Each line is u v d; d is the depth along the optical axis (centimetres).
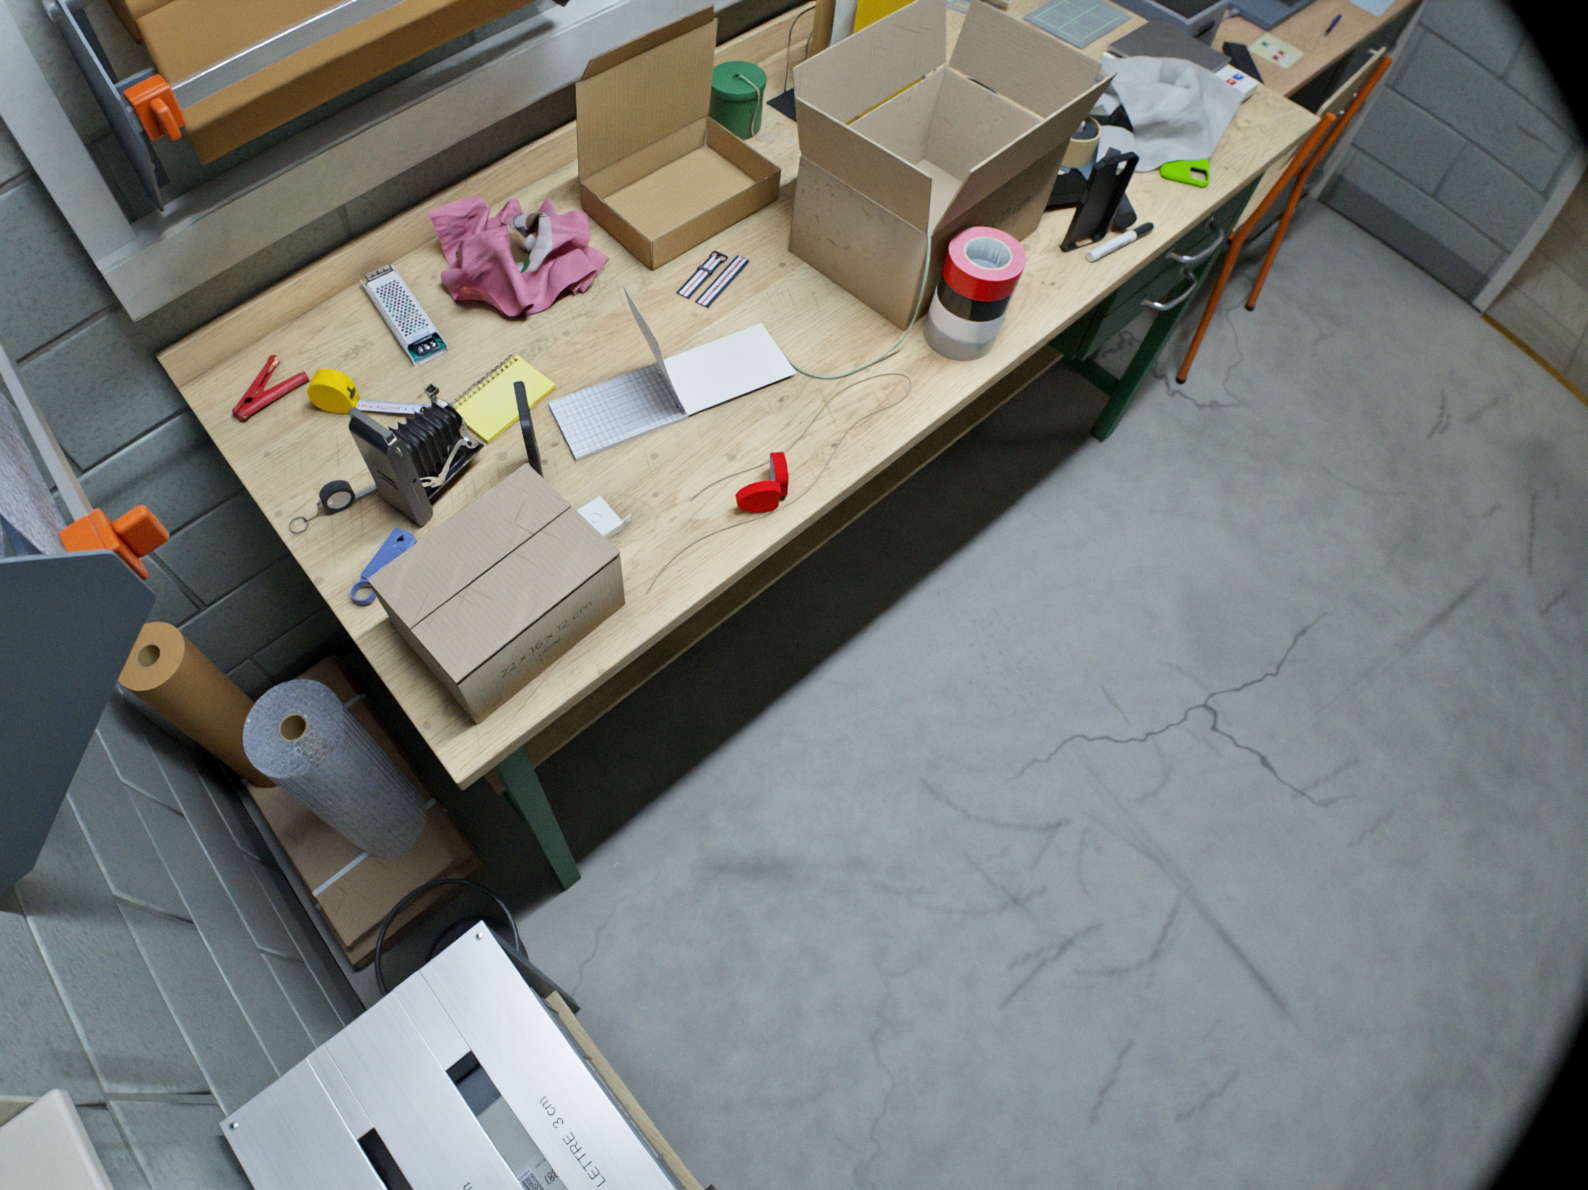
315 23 88.2
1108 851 175.3
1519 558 198.8
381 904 167.5
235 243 114.3
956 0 163.9
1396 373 227.6
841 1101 157.8
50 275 106.5
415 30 100.1
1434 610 194.2
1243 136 142.1
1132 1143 150.1
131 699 162.1
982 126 128.8
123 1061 76.8
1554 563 197.3
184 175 109.2
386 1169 106.3
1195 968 163.3
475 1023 84.2
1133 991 162.5
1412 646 190.5
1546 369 226.0
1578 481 208.0
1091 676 193.0
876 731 190.4
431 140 122.5
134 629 62.7
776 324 126.3
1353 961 160.7
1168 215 133.2
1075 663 194.7
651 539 110.8
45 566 54.0
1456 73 205.5
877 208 114.1
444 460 114.6
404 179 130.7
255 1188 78.0
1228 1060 155.0
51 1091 60.6
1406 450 215.6
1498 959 156.8
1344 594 197.9
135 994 88.0
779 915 174.0
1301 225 256.2
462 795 189.2
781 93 151.8
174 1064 85.4
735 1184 152.4
